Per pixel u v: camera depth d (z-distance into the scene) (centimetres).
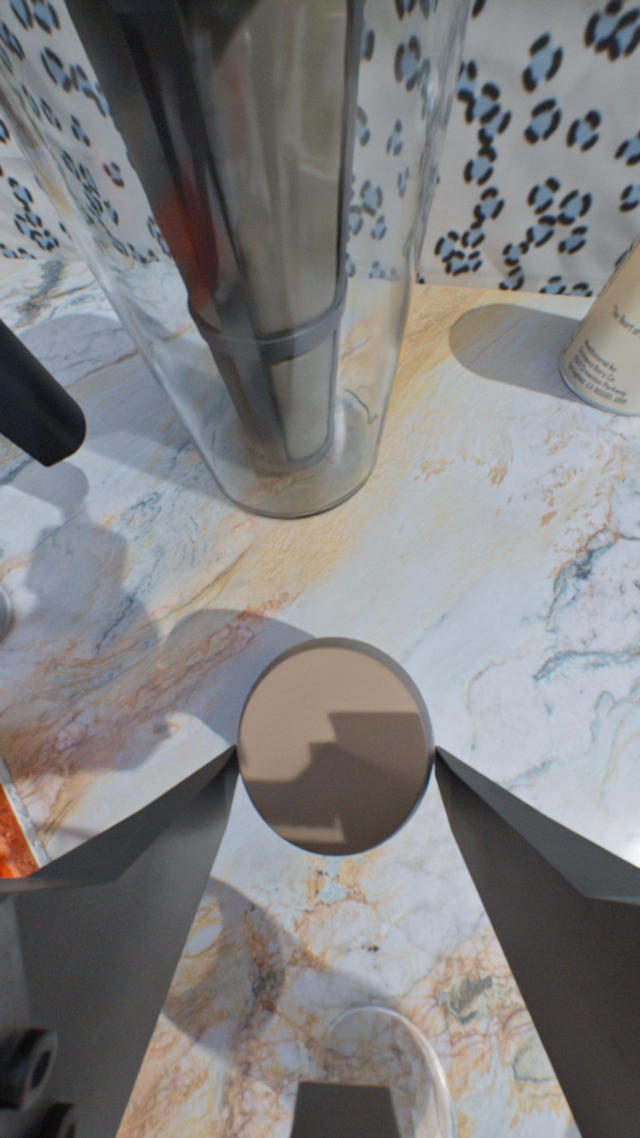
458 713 16.8
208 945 14.5
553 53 16.8
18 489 23.7
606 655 17.2
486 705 16.8
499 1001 13.2
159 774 16.9
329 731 8.9
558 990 5.8
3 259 33.7
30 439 11.9
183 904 7.7
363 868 15.0
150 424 24.7
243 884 15.2
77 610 20.3
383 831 8.0
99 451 24.2
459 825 9.0
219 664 18.5
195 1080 13.1
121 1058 5.8
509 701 16.8
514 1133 12.0
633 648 17.2
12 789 16.9
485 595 18.7
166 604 19.9
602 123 18.3
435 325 25.8
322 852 8.0
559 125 18.7
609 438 21.4
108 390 26.2
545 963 6.1
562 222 22.3
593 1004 5.1
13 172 26.9
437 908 14.4
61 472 23.9
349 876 15.0
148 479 23.1
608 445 21.2
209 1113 12.8
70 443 12.9
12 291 31.7
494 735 16.4
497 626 18.1
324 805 8.3
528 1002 6.6
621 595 18.1
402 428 22.8
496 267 25.3
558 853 6.1
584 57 16.7
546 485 20.6
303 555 20.3
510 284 26.1
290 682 9.4
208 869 8.8
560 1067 5.8
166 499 22.4
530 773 15.7
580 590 18.3
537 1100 12.2
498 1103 12.3
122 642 19.4
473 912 14.2
